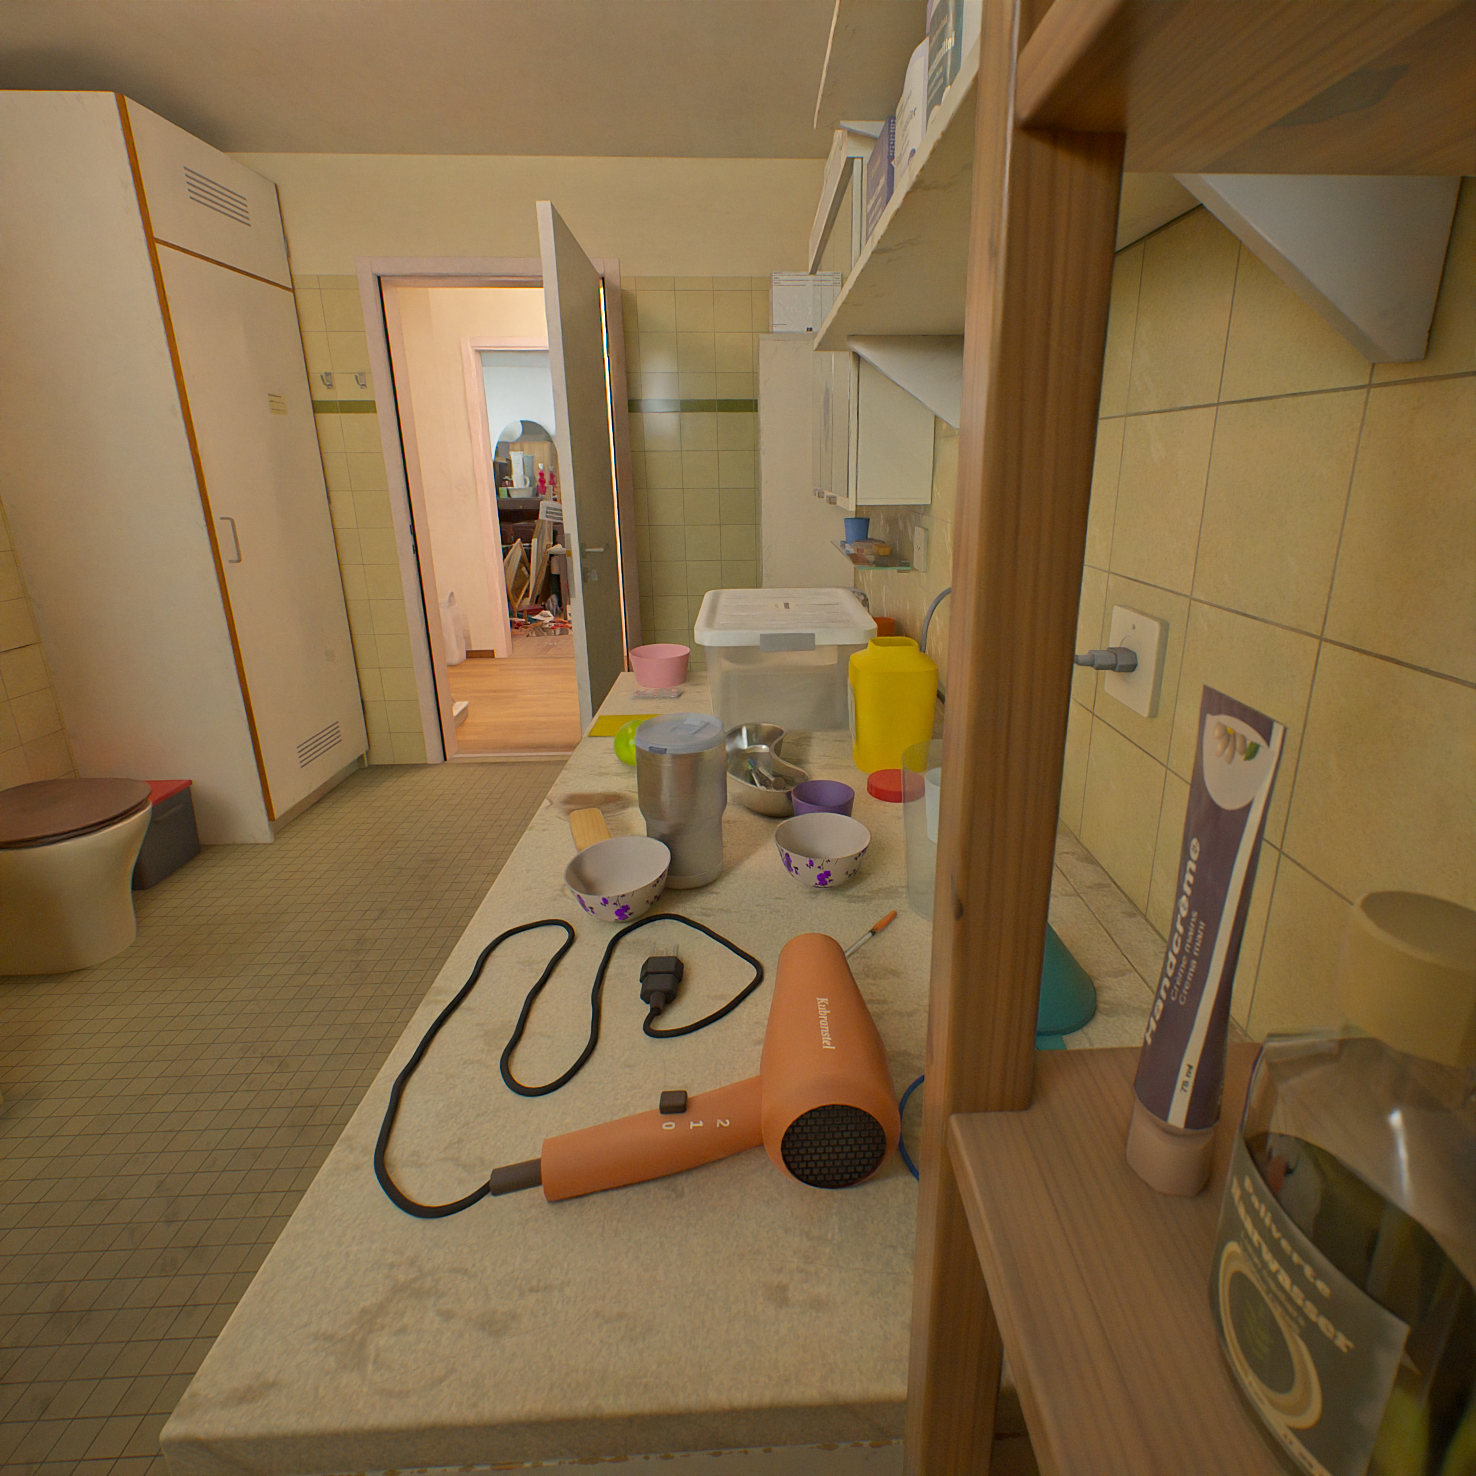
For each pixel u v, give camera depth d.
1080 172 0.181
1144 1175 0.231
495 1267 0.407
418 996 1.960
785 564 2.654
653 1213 0.435
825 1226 0.427
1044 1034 0.564
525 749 3.638
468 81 2.287
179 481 2.409
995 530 0.204
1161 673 0.675
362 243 2.900
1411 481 0.418
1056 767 0.223
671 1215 0.434
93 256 2.230
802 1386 0.354
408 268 2.923
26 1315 1.231
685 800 0.728
